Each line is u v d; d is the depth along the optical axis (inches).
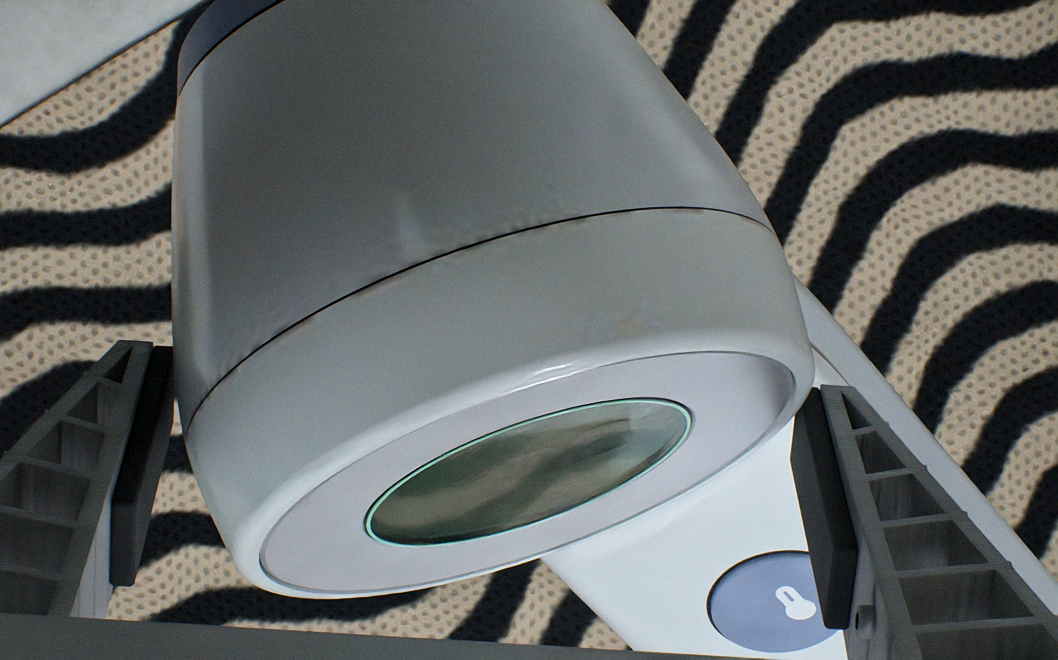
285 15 10.00
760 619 11.79
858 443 10.23
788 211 21.40
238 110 9.94
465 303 9.29
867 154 21.39
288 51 9.91
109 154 21.25
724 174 9.96
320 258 9.47
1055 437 21.53
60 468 9.44
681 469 10.69
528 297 9.30
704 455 10.62
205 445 9.84
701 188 9.76
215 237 9.84
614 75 9.92
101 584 9.29
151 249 21.29
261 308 9.56
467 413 9.37
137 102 21.24
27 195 21.25
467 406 9.29
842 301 21.44
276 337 9.52
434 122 9.58
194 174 10.07
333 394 9.37
